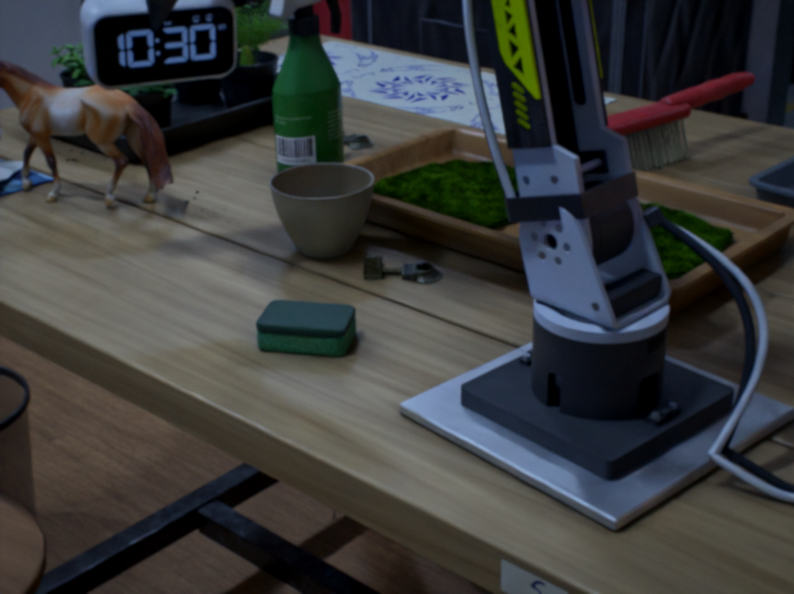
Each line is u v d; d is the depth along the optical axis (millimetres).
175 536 1857
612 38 3456
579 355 852
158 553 2037
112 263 1198
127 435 2372
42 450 2330
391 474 858
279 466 916
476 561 801
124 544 1794
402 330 1056
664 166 1418
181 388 974
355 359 1011
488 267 1172
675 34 3524
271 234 1257
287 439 902
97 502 2173
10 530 1320
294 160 1384
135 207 1342
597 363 851
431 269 1148
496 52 837
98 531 2096
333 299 1115
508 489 838
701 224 1211
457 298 1112
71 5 3929
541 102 822
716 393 900
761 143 1485
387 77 1781
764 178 1297
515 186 1309
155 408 1008
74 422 2420
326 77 1370
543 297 874
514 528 799
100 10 1071
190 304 1111
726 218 1231
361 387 969
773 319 1062
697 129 1539
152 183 1336
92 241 1249
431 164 1384
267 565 1781
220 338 1049
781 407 910
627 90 3484
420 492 837
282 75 1358
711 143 1489
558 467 843
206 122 1514
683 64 3604
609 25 3456
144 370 1002
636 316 855
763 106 3903
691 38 3600
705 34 3662
